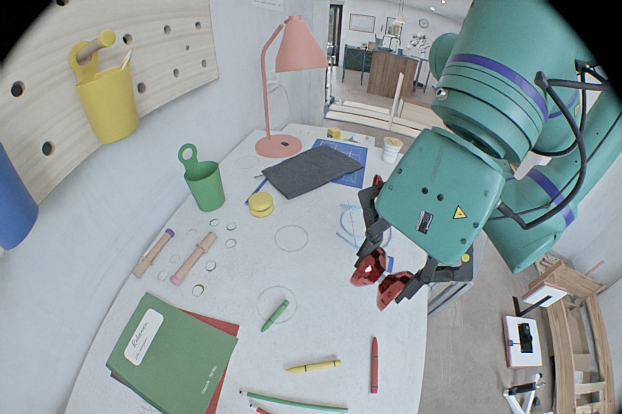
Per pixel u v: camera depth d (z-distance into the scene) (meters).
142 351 0.290
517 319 0.945
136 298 0.352
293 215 0.474
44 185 0.156
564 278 0.890
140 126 0.319
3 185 0.076
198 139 0.503
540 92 0.066
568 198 0.085
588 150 0.158
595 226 0.828
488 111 0.095
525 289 1.114
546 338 0.880
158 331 0.313
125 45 0.174
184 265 0.374
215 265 0.397
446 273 0.187
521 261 0.313
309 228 0.453
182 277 0.371
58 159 0.165
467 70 0.093
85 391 0.235
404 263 0.407
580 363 0.656
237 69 0.526
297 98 1.111
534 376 0.702
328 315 0.348
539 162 0.851
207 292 0.367
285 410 0.264
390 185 0.190
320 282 0.383
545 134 0.123
